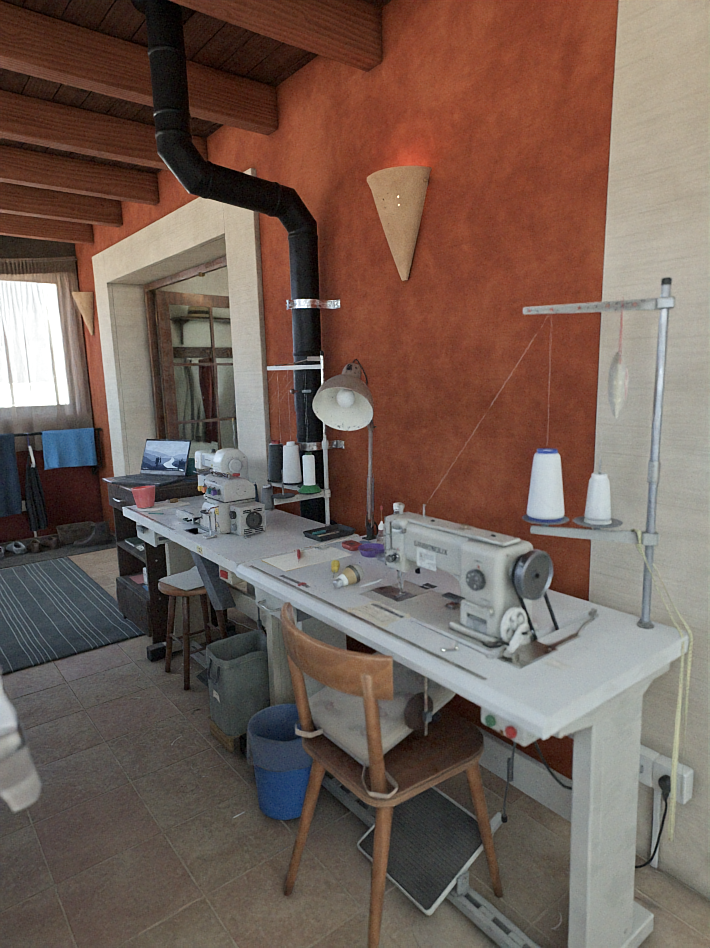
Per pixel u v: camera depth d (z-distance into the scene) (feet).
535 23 5.637
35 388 17.384
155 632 10.536
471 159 6.374
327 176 8.274
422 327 7.228
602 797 4.313
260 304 9.976
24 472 17.770
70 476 18.532
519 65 5.812
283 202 7.894
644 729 5.662
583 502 5.845
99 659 10.183
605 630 4.818
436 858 5.509
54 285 17.460
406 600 5.533
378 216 7.585
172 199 12.217
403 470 7.815
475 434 6.793
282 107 8.885
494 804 6.583
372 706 4.331
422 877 5.400
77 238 16.148
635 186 5.107
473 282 6.549
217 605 7.706
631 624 4.920
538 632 4.807
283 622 4.923
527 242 5.971
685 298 4.907
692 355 4.918
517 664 4.270
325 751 5.109
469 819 5.735
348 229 8.069
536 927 5.169
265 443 10.354
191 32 7.526
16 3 6.943
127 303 16.129
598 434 5.635
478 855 5.912
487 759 5.736
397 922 5.232
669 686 5.420
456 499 7.147
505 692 3.933
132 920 5.331
